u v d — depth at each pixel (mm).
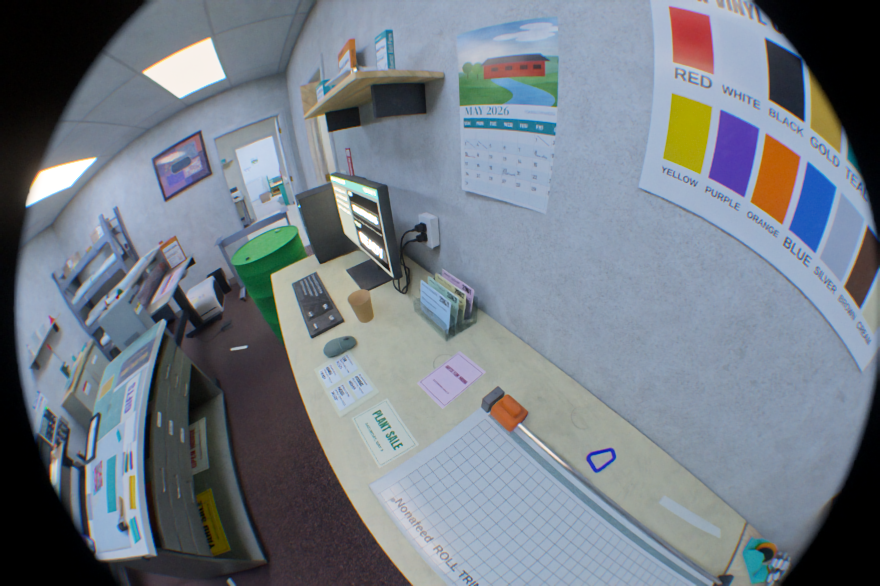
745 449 205
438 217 807
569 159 374
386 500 404
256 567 570
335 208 1030
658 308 358
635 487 371
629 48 159
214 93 1229
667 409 396
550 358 680
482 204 619
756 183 122
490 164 515
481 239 691
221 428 1169
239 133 3492
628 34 140
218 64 733
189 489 499
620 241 374
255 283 1411
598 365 539
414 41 434
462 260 816
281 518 880
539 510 372
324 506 993
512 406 483
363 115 854
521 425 487
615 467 423
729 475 235
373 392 625
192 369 1145
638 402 466
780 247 119
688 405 344
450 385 638
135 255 1409
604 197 360
